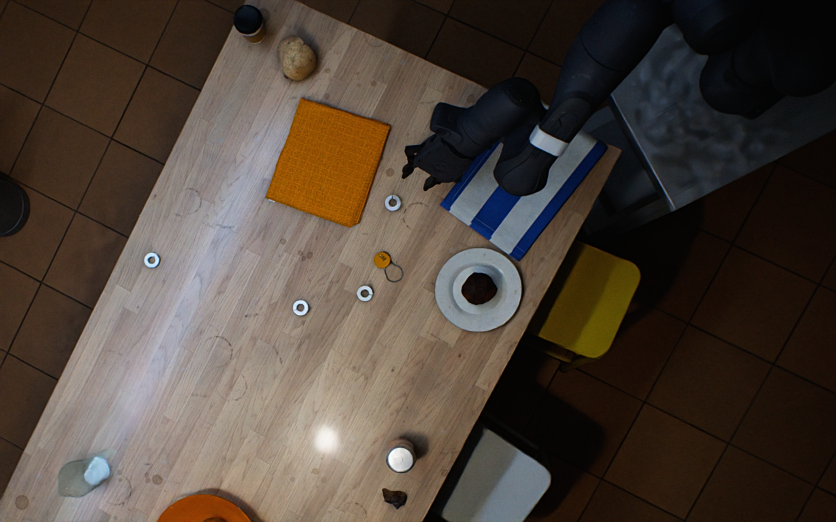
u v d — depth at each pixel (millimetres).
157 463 1916
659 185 1741
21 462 1962
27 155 2913
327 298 1857
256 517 1885
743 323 2592
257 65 1873
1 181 2775
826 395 2561
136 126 2856
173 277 1905
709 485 2611
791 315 2572
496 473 2064
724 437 2603
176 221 1903
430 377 1827
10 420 2933
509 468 2060
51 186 2902
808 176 2561
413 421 1833
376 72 1836
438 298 1805
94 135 2878
